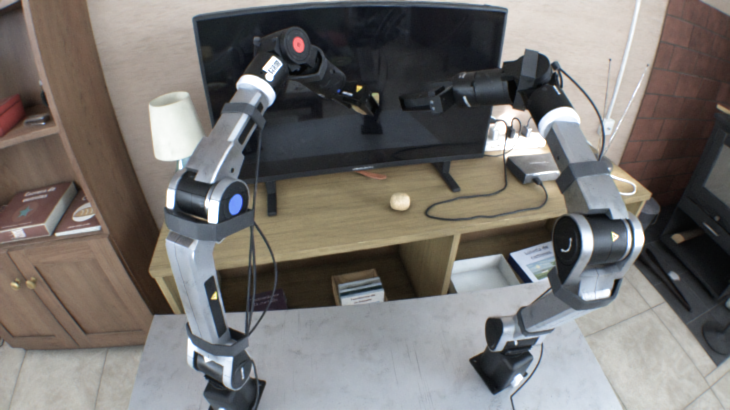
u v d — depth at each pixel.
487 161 1.132
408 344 0.712
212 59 0.700
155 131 0.757
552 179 1.043
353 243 0.823
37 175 0.913
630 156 1.536
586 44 1.128
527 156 1.091
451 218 0.890
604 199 0.353
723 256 1.454
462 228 0.877
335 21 0.715
